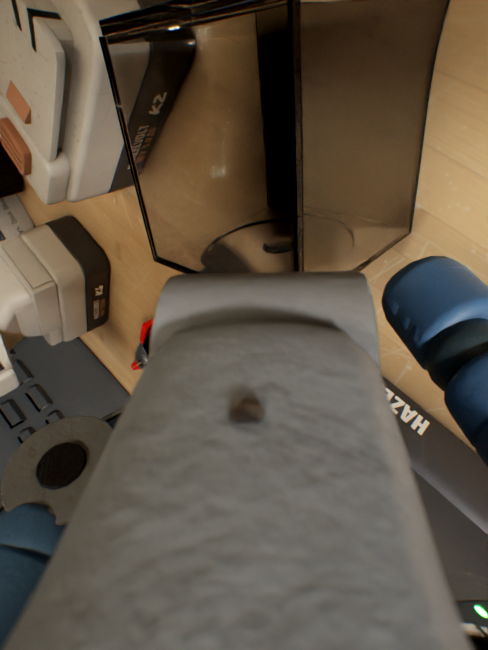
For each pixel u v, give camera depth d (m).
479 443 0.075
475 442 0.078
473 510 0.165
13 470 0.065
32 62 0.171
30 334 0.388
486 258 0.144
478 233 0.142
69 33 0.160
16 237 0.363
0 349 0.330
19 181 0.441
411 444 0.178
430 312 0.091
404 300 0.098
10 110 0.211
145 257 0.329
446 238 0.151
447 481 0.170
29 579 0.053
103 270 0.383
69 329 0.423
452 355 0.084
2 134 0.219
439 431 0.184
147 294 0.362
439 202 0.146
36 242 0.360
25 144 0.214
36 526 0.057
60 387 0.545
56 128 0.190
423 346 0.092
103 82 0.169
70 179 0.229
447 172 0.139
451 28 0.120
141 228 0.311
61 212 0.412
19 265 0.349
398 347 0.191
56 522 0.058
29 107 0.194
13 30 0.169
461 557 0.181
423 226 0.155
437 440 0.180
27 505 0.060
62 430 0.071
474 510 0.165
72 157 0.214
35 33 0.158
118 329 0.464
